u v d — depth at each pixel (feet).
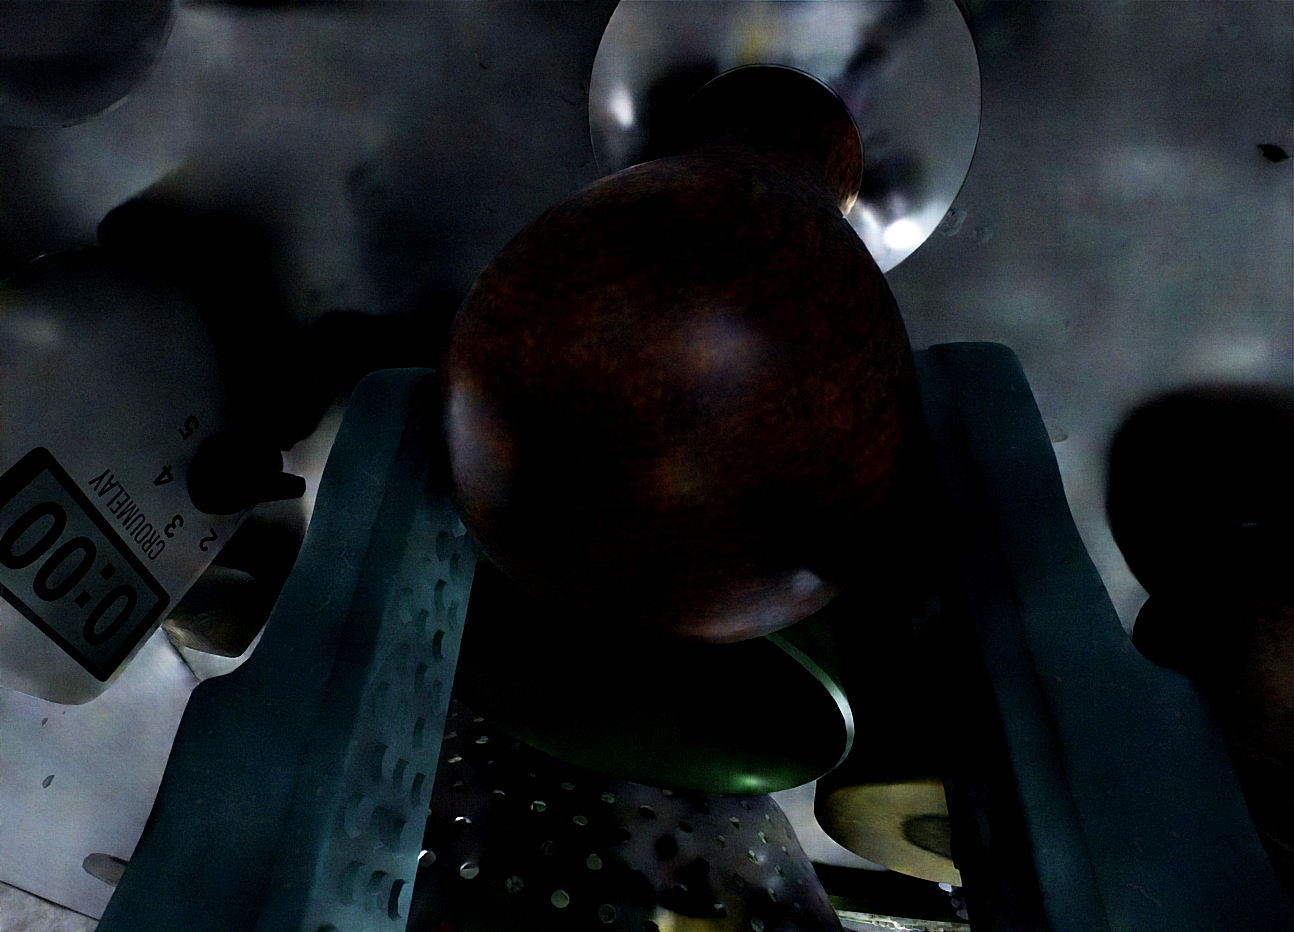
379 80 0.427
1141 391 0.448
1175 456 0.476
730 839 0.751
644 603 0.187
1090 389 0.457
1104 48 0.328
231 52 0.437
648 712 0.703
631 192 0.178
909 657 0.623
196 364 0.570
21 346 0.483
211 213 0.534
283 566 0.932
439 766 0.745
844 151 0.304
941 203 0.358
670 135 0.335
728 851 0.731
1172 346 0.422
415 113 0.437
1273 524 0.495
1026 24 0.329
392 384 0.241
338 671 0.182
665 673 0.716
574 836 0.667
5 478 0.441
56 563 0.486
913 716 0.584
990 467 0.199
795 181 0.208
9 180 0.561
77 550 0.499
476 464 0.178
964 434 0.208
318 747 0.171
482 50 0.400
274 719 0.173
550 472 0.166
